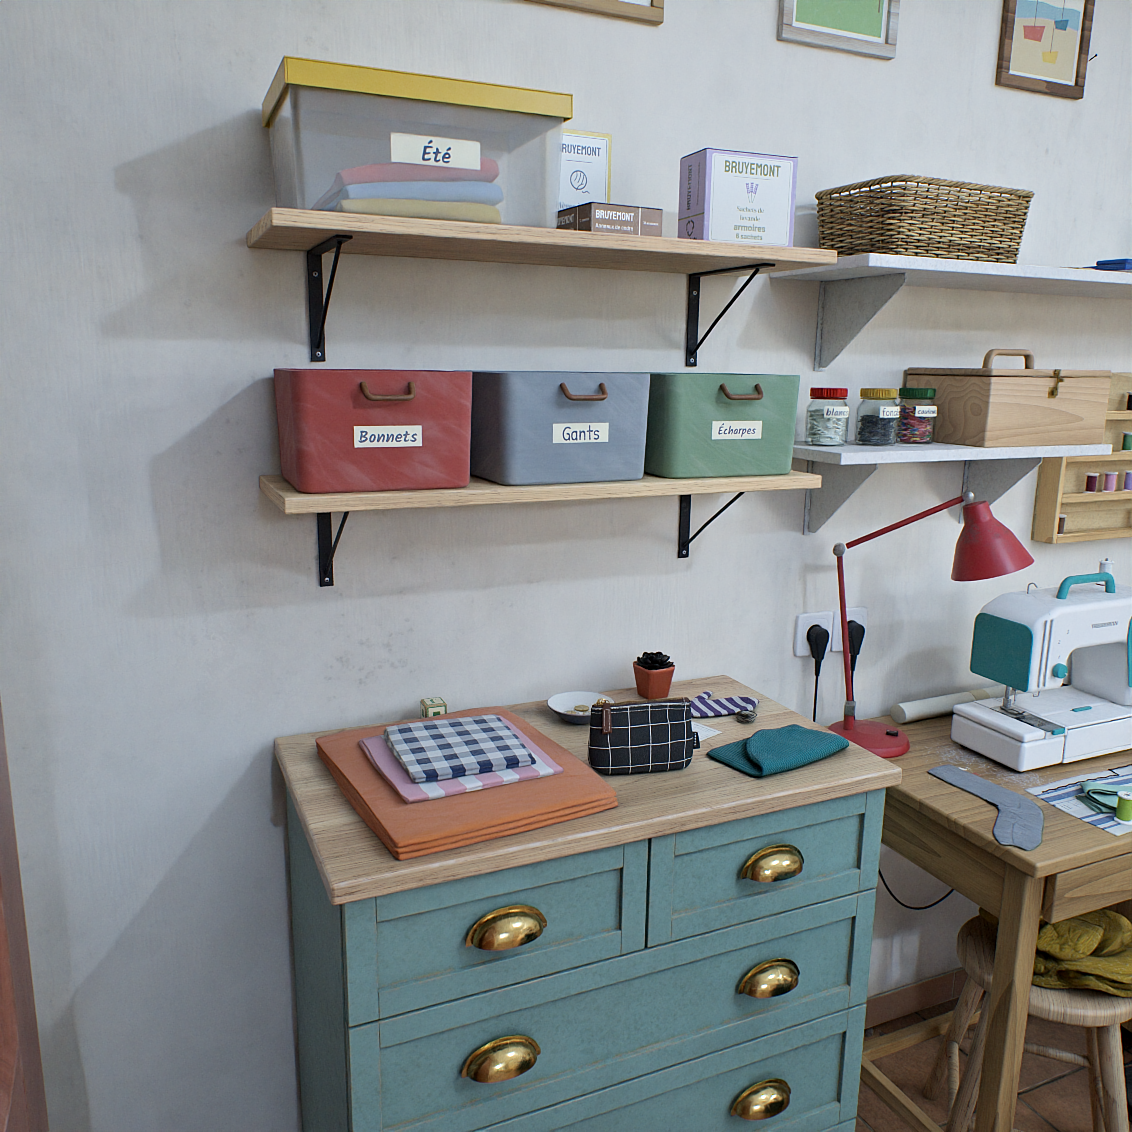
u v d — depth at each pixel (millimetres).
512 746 1266
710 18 1513
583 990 1210
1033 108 1816
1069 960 1541
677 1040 1295
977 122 1768
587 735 1451
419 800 1162
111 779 1363
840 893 1366
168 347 1286
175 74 1228
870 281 1590
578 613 1623
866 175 1691
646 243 1270
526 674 1604
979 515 1620
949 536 1941
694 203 1364
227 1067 1520
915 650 1964
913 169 1730
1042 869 1354
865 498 1832
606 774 1314
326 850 1100
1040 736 1633
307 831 1161
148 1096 1476
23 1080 539
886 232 1481
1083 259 1945
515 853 1113
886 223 1476
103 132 1208
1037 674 1634
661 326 1582
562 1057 1227
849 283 1637
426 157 1147
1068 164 1879
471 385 1235
